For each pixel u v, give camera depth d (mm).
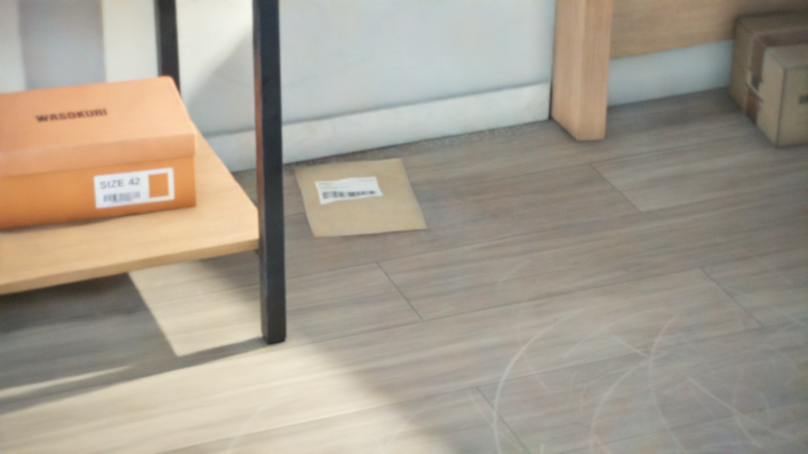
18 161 2970
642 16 3682
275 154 2912
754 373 3005
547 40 3657
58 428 2869
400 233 3354
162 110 3085
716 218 3407
